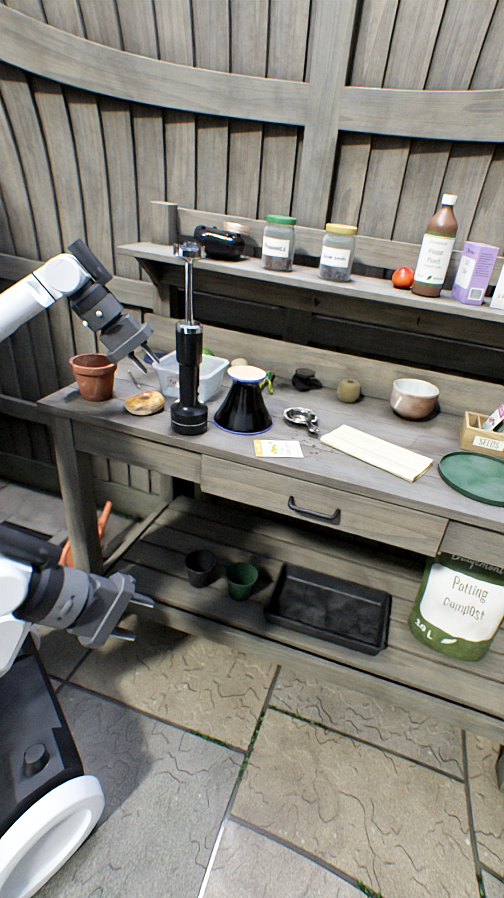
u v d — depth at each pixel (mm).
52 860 1107
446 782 1333
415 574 1679
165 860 1135
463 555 1022
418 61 1141
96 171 1473
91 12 1312
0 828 1027
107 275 1004
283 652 1374
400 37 1140
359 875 1153
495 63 1115
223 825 1195
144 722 1374
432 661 1376
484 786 1341
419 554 1790
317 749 1363
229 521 1812
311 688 1523
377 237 1327
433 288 1159
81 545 1385
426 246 1126
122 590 758
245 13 1205
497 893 1186
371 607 1521
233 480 1088
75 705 1395
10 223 1652
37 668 1277
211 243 1251
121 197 1489
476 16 1098
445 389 1343
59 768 1070
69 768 1080
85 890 1102
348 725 1433
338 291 1181
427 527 993
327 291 1189
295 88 1205
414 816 1257
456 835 1243
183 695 1456
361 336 1442
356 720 1449
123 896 1096
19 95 1449
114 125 1400
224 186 1378
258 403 1132
